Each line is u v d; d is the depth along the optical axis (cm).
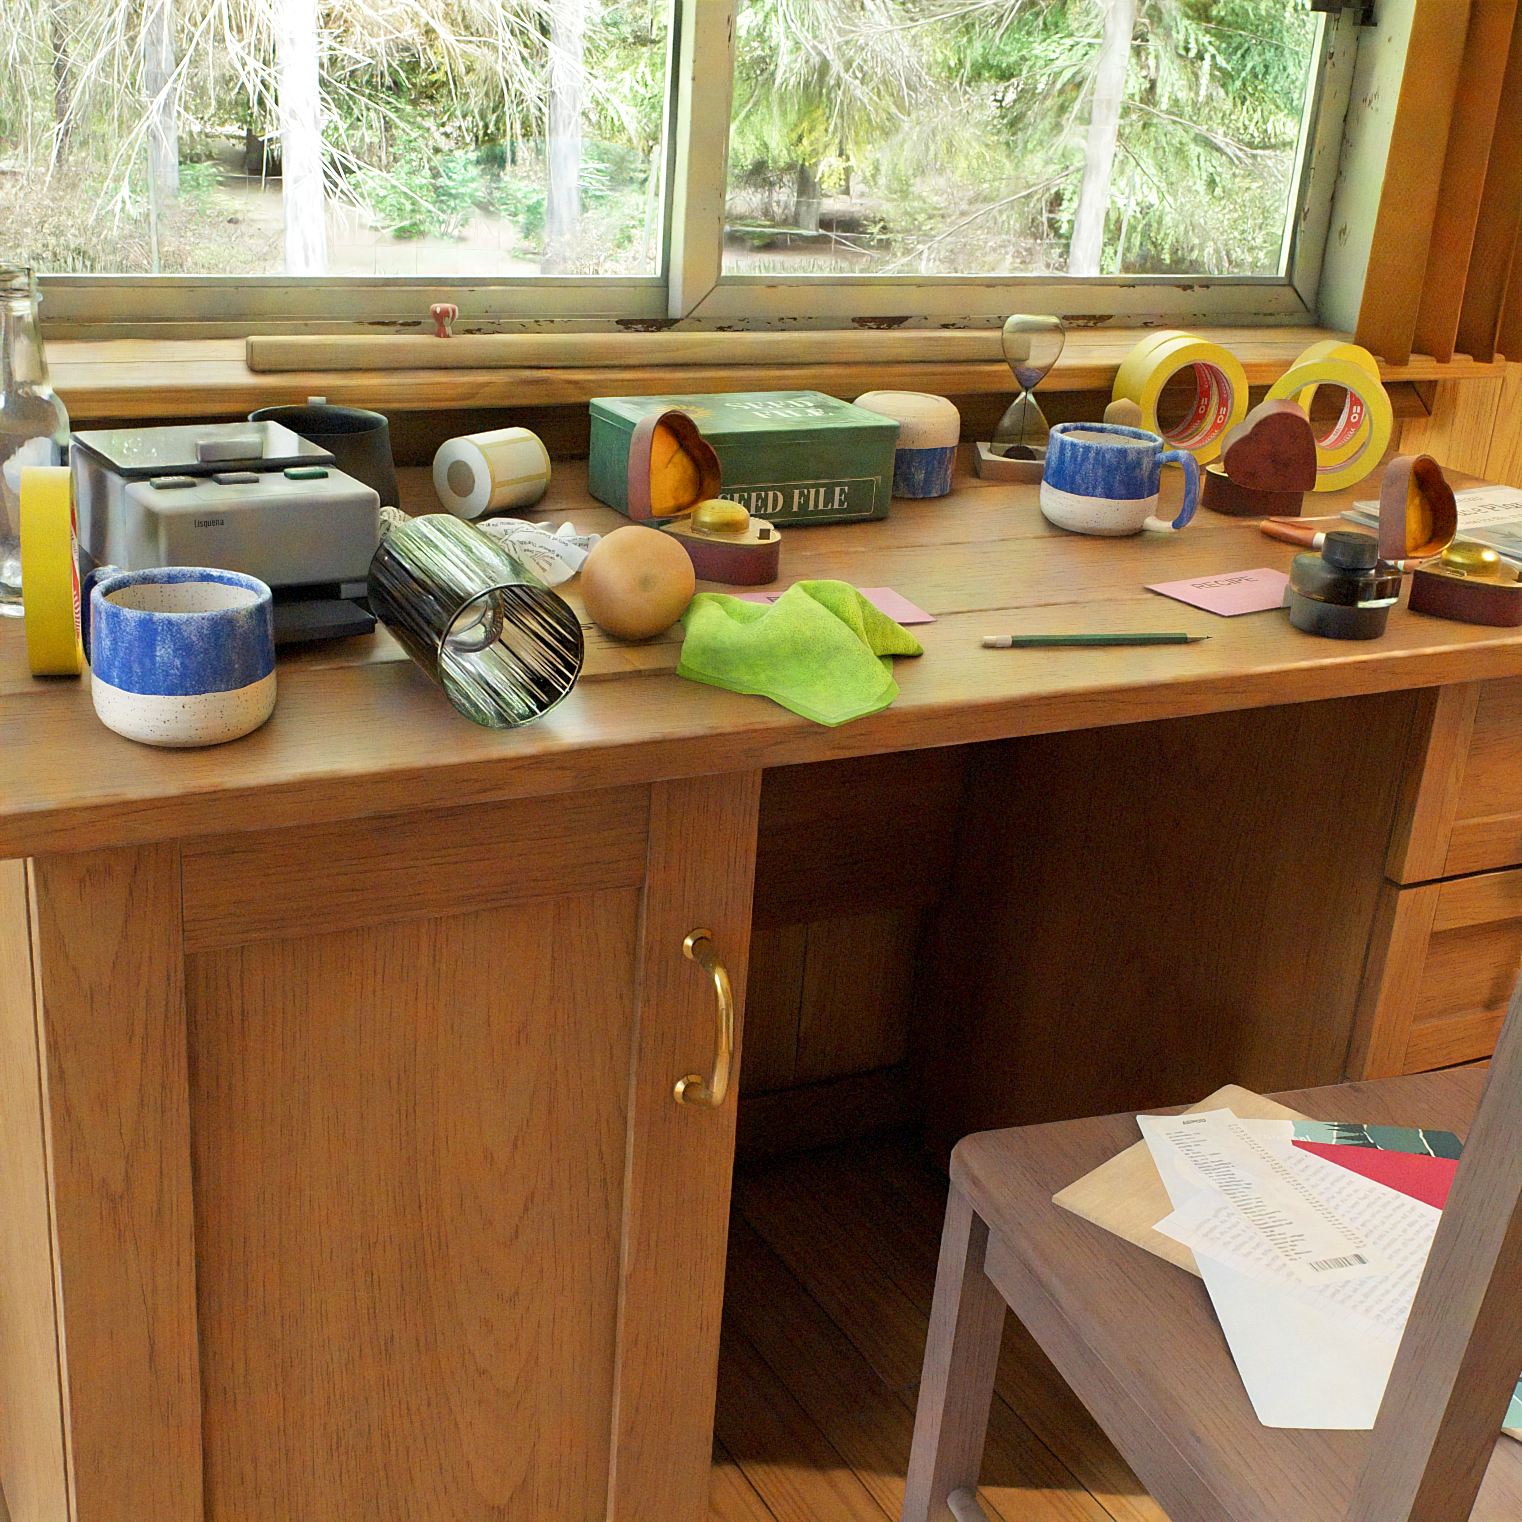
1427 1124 132.7
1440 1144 130.0
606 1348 126.3
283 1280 113.5
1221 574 148.0
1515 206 197.8
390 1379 119.4
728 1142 124.0
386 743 104.4
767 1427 169.3
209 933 103.1
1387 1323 111.1
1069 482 155.0
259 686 102.5
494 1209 118.5
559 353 161.1
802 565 142.3
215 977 105.0
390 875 106.7
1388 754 144.1
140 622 98.5
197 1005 105.1
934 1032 203.4
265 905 104.0
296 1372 116.1
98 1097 103.4
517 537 132.6
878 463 153.7
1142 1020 172.9
